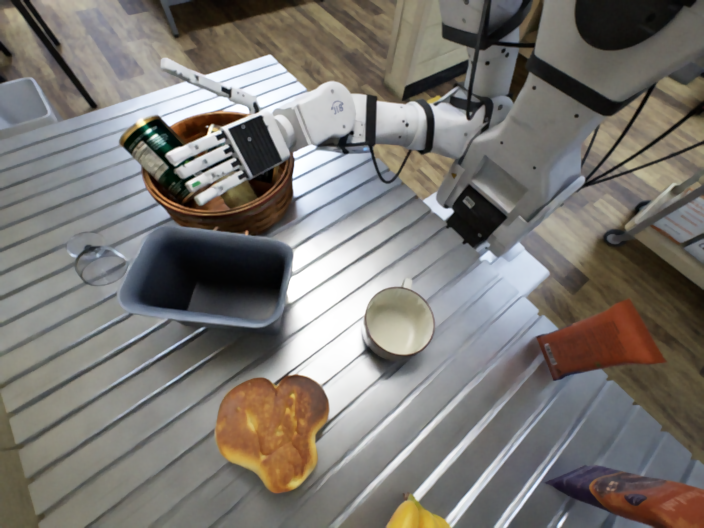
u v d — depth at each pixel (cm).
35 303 50.8
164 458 42.6
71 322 49.9
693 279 139.3
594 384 52.4
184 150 39.6
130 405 45.2
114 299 52.2
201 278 54.1
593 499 37.3
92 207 60.1
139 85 192.2
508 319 56.6
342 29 243.0
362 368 50.3
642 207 173.0
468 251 62.8
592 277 154.3
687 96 238.6
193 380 47.4
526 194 57.6
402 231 65.2
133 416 44.6
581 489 39.0
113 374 46.9
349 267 60.1
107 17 222.7
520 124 50.4
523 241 161.2
